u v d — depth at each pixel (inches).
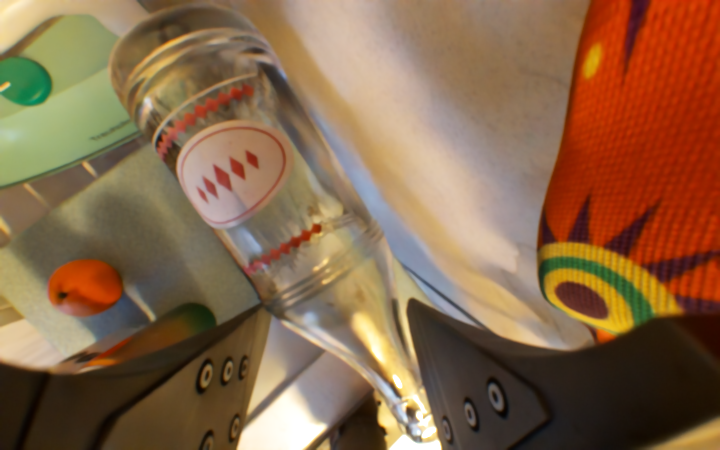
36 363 21.20
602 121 2.43
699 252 2.09
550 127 5.74
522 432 2.30
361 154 20.29
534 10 4.52
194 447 2.84
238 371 3.91
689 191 2.02
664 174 2.14
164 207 13.05
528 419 2.22
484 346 2.92
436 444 14.89
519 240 9.86
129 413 1.97
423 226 19.50
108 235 12.78
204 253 13.37
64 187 20.38
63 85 10.33
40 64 10.17
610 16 2.02
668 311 2.51
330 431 13.91
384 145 14.87
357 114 15.11
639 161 2.27
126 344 8.93
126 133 12.75
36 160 11.71
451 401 3.66
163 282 13.18
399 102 10.32
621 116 2.29
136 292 13.04
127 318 13.04
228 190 3.71
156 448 2.27
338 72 13.30
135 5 10.10
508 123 6.61
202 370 2.92
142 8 10.59
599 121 2.46
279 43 18.43
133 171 12.80
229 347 3.58
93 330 12.86
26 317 12.54
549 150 6.15
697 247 2.09
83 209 12.60
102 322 12.90
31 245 12.38
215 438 3.29
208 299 13.48
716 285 2.08
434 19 6.34
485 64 6.02
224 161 3.63
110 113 11.46
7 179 12.04
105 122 11.63
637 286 2.68
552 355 2.01
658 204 2.23
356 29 9.38
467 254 15.67
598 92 2.34
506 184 8.28
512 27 5.00
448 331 3.66
